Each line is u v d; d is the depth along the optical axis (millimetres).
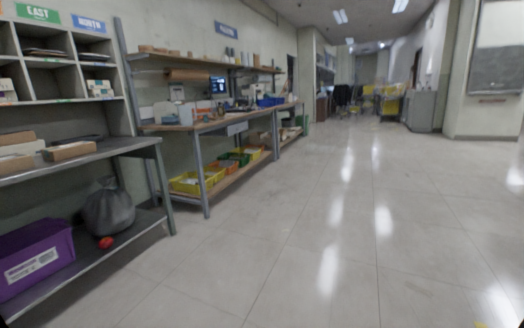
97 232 1471
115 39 1877
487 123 3788
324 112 7091
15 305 1024
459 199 2043
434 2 5089
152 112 2191
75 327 1106
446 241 1523
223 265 1444
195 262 1485
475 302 1097
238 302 1180
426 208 1932
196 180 2162
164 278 1370
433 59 4923
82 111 1657
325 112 7125
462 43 3890
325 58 8631
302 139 4899
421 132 4825
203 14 2855
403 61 9046
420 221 1758
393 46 12962
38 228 1260
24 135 1223
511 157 3007
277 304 1154
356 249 1505
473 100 3785
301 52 6636
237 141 3691
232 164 2638
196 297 1225
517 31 3352
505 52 3458
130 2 1979
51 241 1188
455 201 2014
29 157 1029
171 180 2184
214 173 2496
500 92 3527
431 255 1410
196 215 2075
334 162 3275
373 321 1041
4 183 903
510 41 3417
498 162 2862
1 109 1286
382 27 7058
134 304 1209
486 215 1782
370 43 12626
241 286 1277
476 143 3752
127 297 1255
